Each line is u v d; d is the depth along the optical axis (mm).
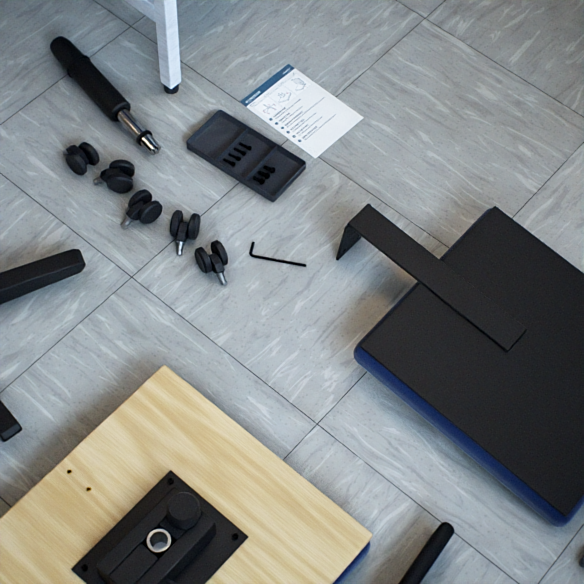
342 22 2589
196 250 2201
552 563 1946
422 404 2012
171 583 1799
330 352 2145
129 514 1889
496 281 2133
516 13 2623
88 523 1881
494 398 2021
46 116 2415
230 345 2145
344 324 2177
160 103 2445
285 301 2199
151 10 2293
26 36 2531
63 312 2169
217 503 1908
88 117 2418
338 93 2478
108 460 1941
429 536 1964
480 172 2380
